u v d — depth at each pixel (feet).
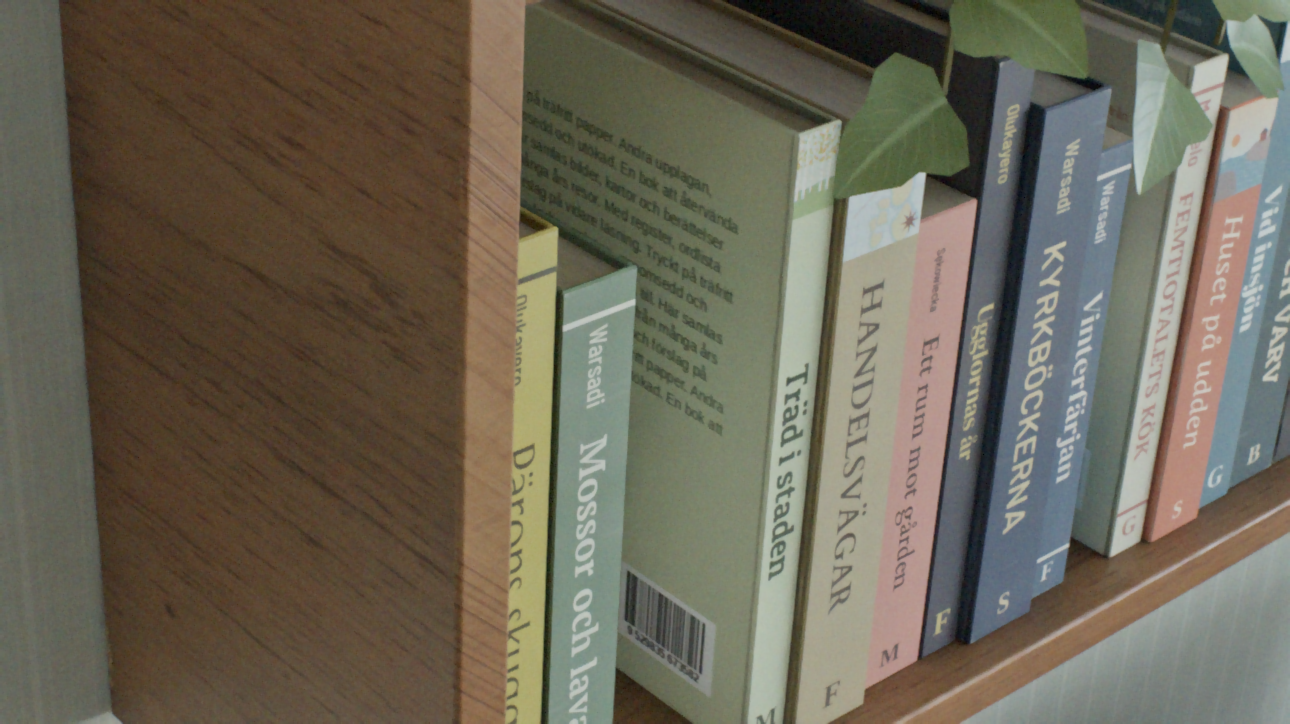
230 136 2.096
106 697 2.679
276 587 2.287
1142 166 2.100
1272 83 2.364
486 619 2.075
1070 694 4.222
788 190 2.243
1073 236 2.569
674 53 2.387
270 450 2.214
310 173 2.014
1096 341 2.717
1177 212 2.719
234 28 2.036
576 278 2.120
